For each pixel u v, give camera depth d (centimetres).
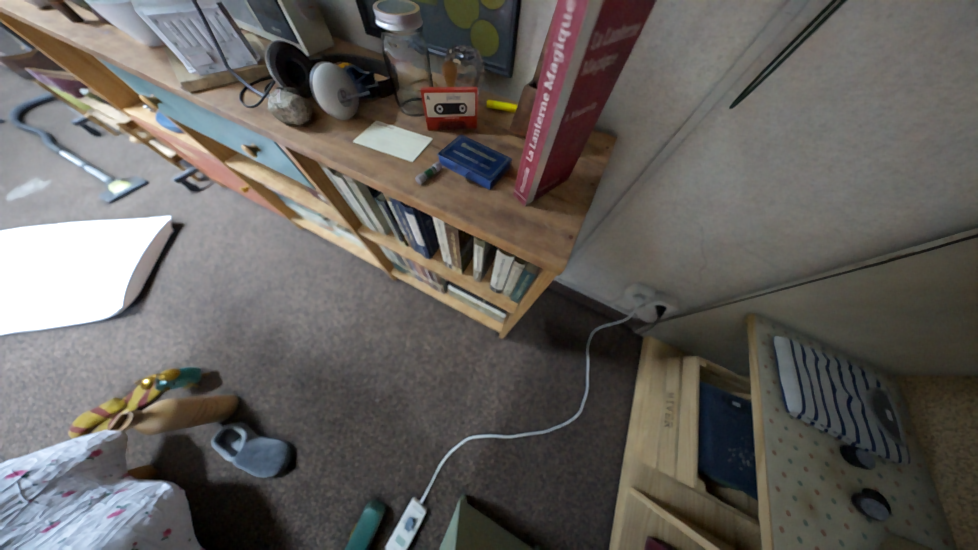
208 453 71.7
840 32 25.9
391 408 80.7
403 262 83.8
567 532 69.3
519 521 69.6
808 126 32.5
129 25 42.7
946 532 42.2
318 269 103.4
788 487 43.6
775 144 35.5
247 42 42.1
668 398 76.3
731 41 29.8
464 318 97.8
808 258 46.2
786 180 38.2
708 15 29.1
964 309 38.9
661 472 69.3
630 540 66.6
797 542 40.0
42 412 73.4
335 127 38.8
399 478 72.2
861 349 54.3
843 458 46.5
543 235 31.2
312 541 64.6
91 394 76.4
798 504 42.5
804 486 43.9
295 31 44.7
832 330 53.9
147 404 76.3
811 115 31.6
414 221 48.9
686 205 49.1
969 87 25.0
